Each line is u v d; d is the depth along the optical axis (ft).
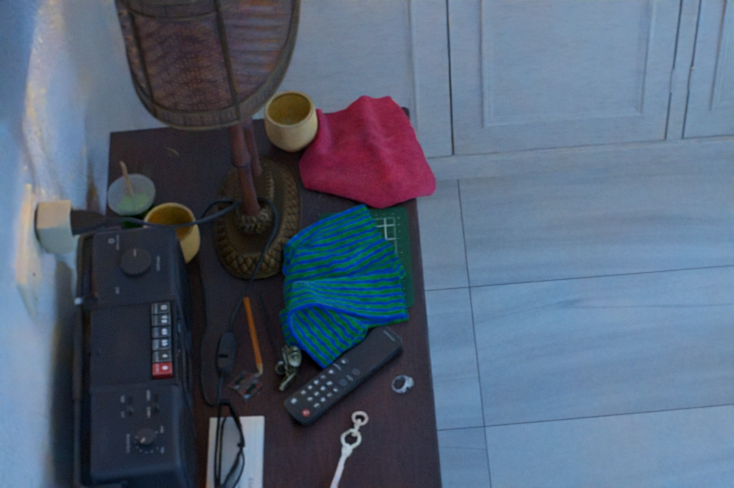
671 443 9.307
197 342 7.521
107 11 8.960
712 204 10.282
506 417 9.426
